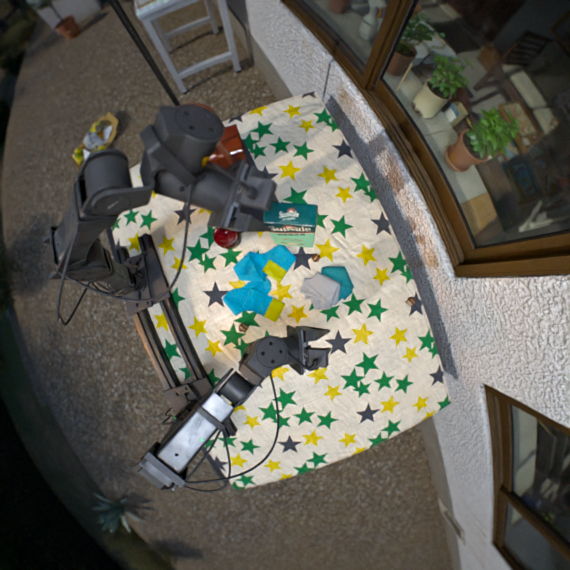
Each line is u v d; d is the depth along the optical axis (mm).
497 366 559
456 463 998
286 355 386
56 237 266
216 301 764
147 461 294
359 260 769
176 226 773
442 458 1197
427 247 764
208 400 376
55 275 268
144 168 242
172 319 721
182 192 271
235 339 759
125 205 233
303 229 400
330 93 873
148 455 286
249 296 747
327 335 760
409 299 750
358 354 758
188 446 328
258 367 364
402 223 865
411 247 874
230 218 332
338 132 787
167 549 1421
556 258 303
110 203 213
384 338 760
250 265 761
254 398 751
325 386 753
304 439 745
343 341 759
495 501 618
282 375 755
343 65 689
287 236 450
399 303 764
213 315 762
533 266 368
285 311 763
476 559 778
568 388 297
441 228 666
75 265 295
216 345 758
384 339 760
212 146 219
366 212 775
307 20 677
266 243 771
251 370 395
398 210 854
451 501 1175
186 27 1461
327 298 736
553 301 326
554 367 341
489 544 624
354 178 780
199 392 706
